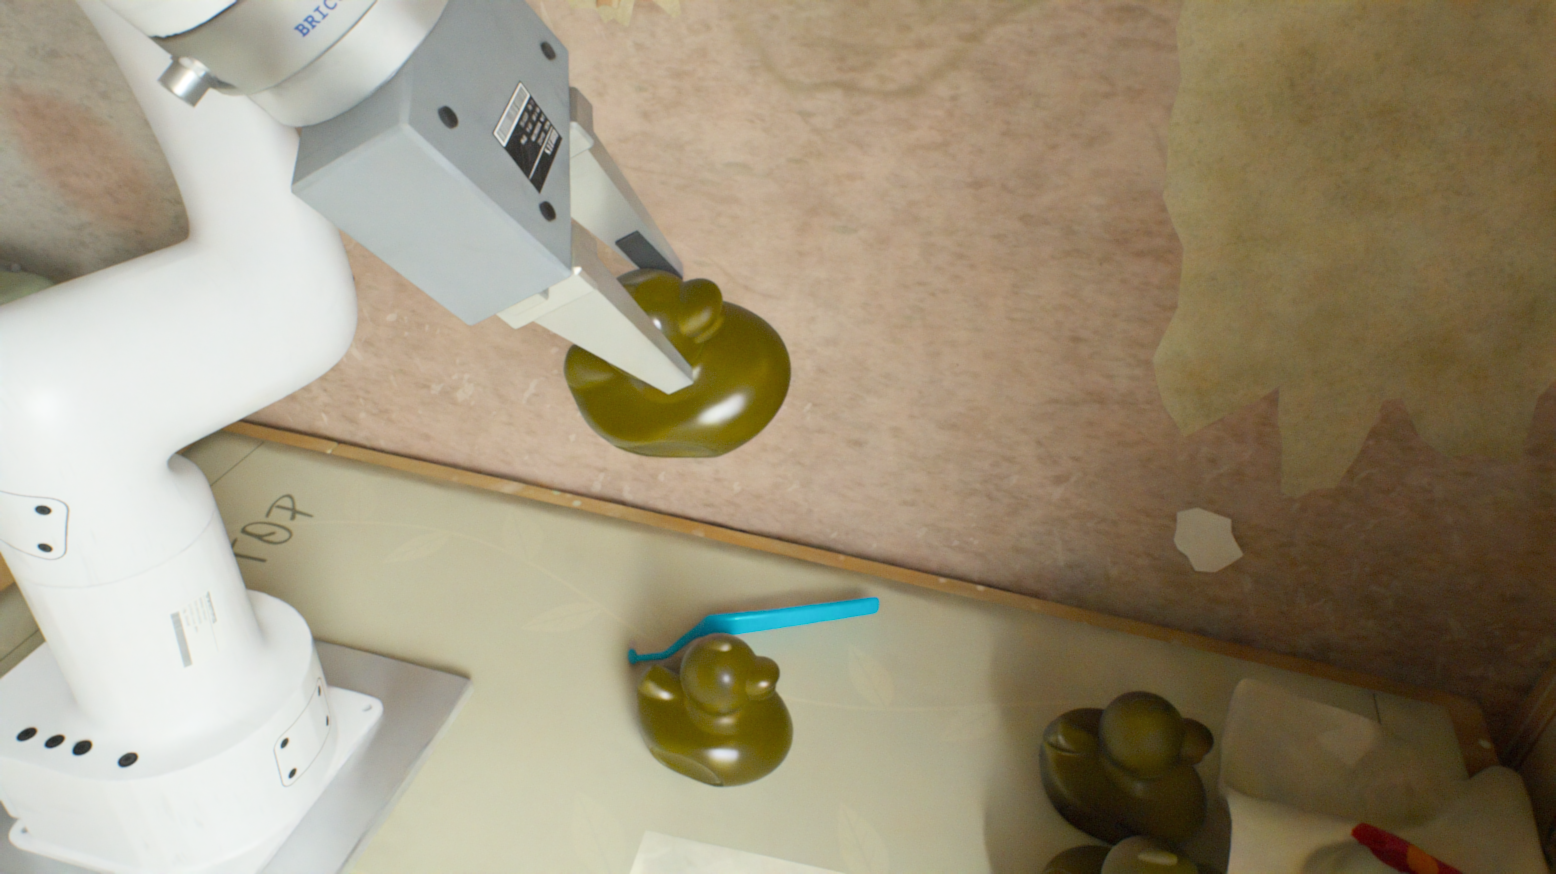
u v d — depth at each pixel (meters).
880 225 0.634
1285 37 0.522
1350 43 0.516
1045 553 0.734
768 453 0.754
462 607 0.705
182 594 0.479
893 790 0.603
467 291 0.312
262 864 0.536
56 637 0.473
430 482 0.810
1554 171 0.523
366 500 0.790
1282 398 0.624
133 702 0.493
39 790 0.509
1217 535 0.687
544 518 0.781
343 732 0.601
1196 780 0.576
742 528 0.801
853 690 0.660
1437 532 0.644
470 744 0.617
